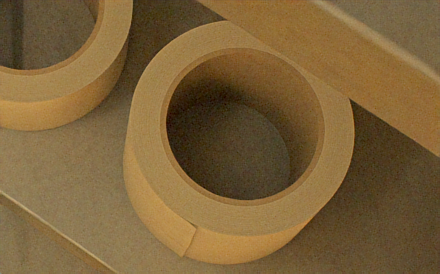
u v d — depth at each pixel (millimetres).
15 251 1014
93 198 614
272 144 619
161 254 604
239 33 558
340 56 224
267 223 531
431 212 606
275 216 532
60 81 580
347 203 609
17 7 645
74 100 592
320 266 600
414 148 616
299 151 590
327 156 539
